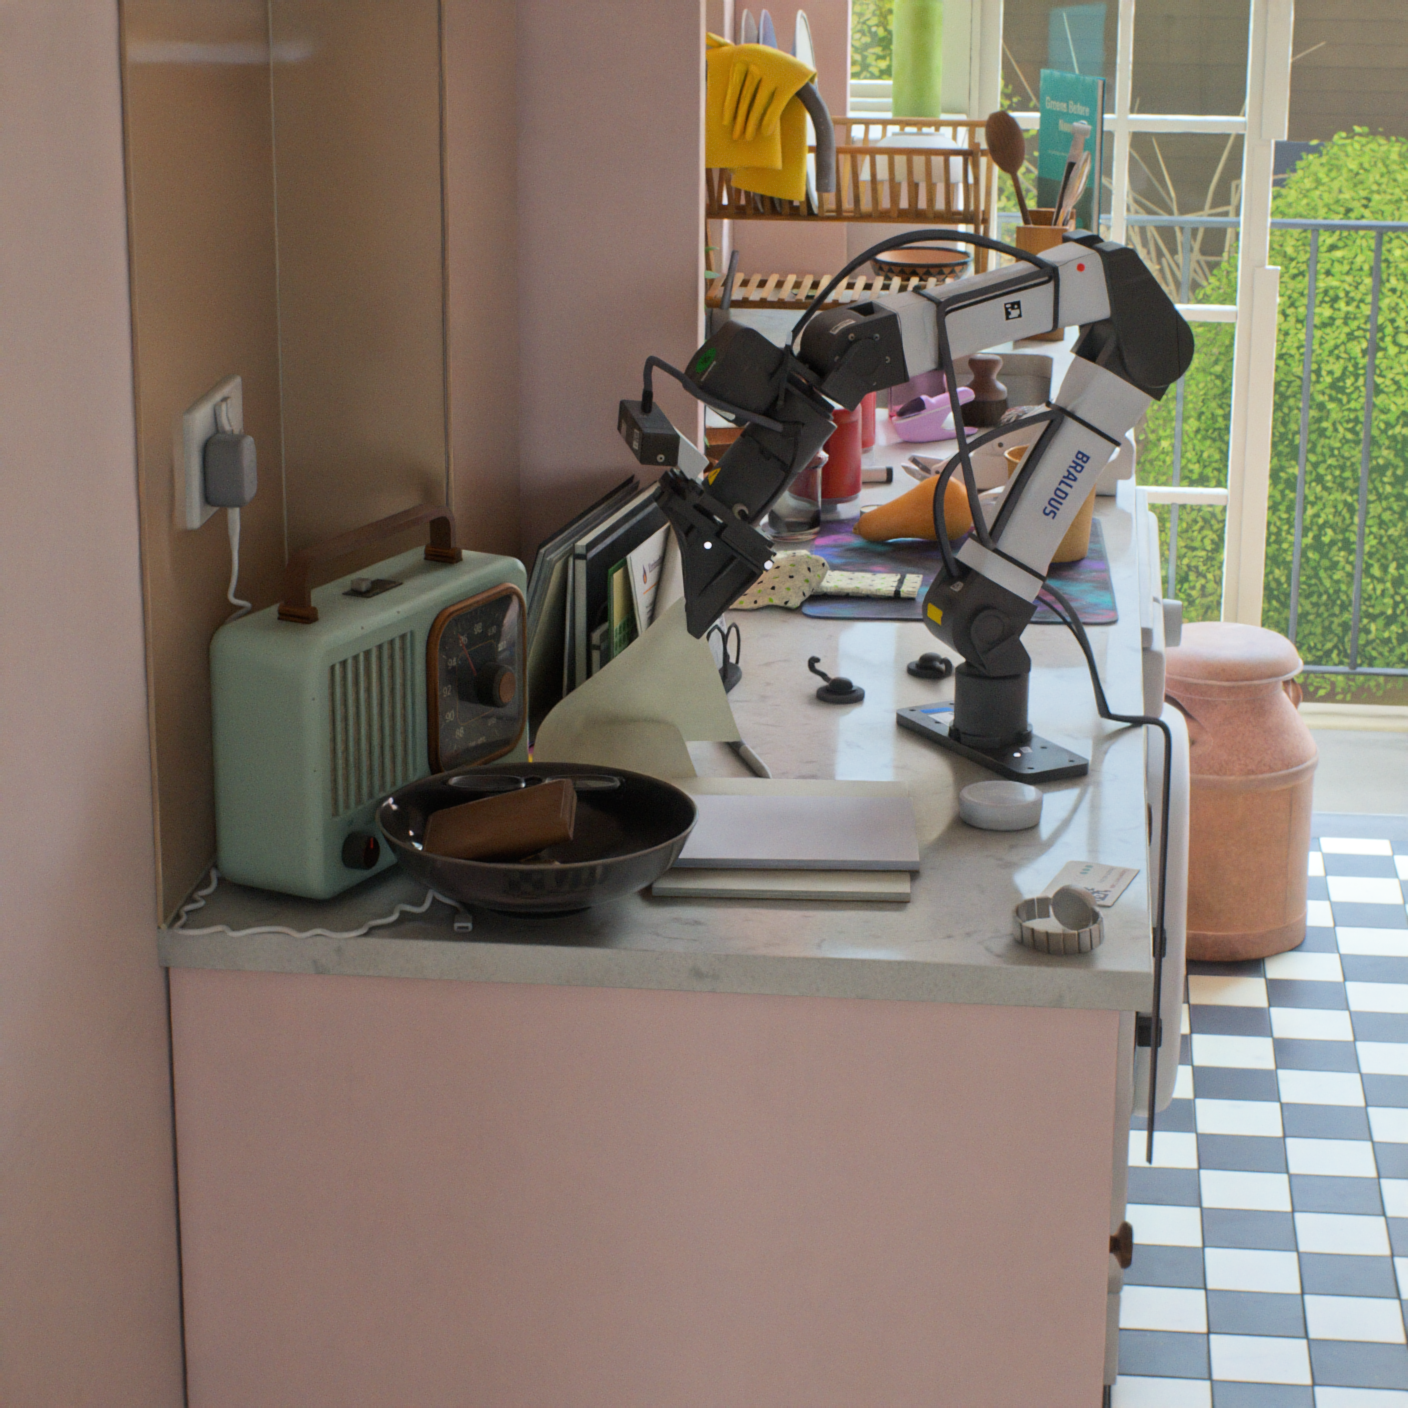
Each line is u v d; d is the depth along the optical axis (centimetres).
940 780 284.5
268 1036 254.5
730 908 255.9
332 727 252.1
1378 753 586.1
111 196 232.5
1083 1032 247.5
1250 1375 376.8
